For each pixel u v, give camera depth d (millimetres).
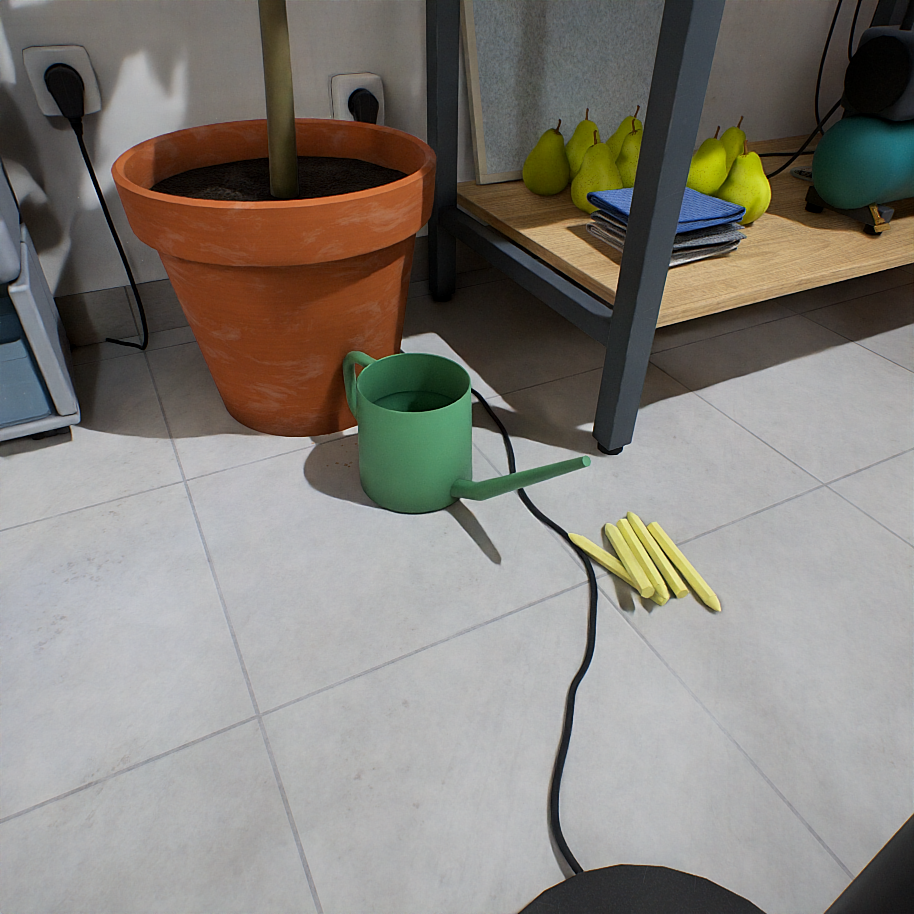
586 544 702
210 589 663
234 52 913
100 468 804
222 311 735
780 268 851
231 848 480
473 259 1256
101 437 851
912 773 531
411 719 559
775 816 503
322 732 549
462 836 489
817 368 1013
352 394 810
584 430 880
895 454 851
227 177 834
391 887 462
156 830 488
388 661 602
